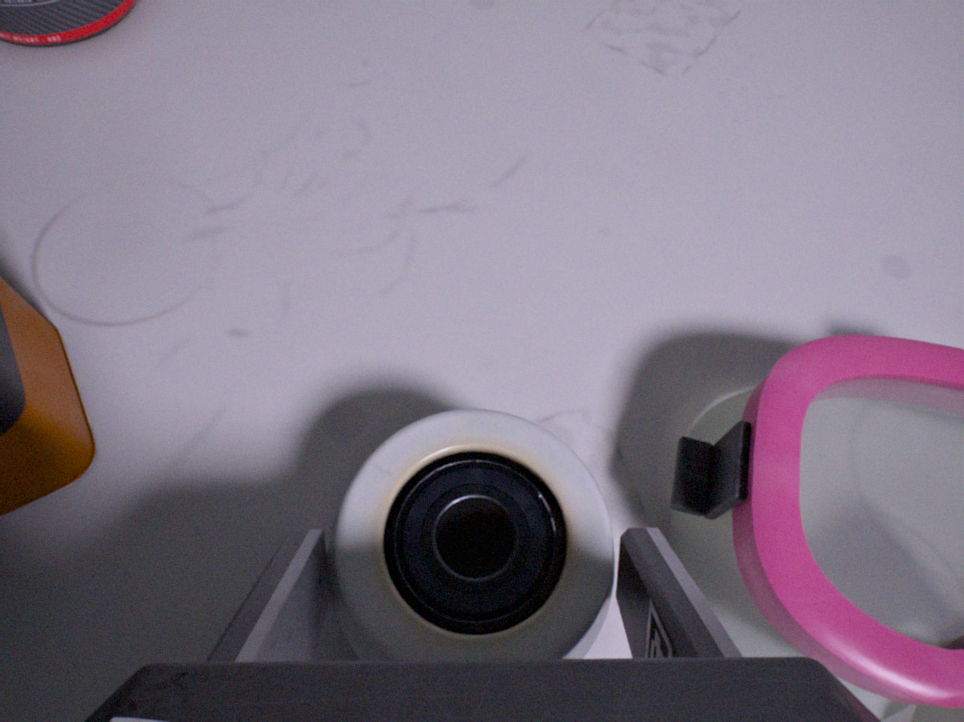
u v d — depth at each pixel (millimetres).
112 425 209
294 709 78
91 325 225
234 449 208
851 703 82
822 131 290
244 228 248
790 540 151
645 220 261
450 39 304
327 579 153
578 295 242
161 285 234
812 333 240
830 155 284
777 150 283
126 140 265
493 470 148
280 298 234
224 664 85
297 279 238
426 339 230
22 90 274
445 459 148
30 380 178
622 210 262
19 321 190
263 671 84
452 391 221
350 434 212
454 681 83
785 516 154
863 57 316
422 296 238
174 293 233
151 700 79
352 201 257
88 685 175
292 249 244
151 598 186
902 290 252
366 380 221
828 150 285
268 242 245
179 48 291
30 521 194
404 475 144
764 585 151
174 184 255
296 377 220
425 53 299
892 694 145
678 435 219
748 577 157
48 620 182
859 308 247
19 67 280
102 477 201
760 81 303
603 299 242
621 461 213
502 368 226
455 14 313
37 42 282
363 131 274
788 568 147
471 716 77
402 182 263
